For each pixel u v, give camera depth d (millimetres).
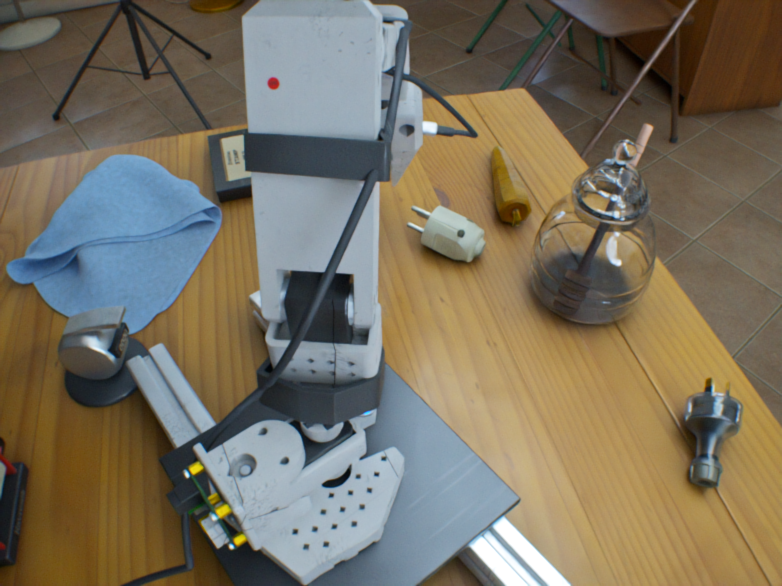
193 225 576
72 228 551
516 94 751
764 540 368
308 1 227
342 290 280
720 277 1623
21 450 414
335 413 296
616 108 1821
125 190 585
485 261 547
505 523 350
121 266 533
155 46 2013
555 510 388
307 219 261
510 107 729
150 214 574
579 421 434
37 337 486
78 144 2085
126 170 598
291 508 318
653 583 353
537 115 717
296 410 298
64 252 530
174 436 389
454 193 614
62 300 511
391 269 540
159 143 681
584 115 2190
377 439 382
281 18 225
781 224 1779
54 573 355
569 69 2441
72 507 386
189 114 2205
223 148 642
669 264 1658
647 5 1793
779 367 1412
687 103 2158
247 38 230
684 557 364
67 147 2074
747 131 2140
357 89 235
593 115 2192
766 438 420
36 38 2700
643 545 370
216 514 271
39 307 509
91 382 447
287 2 227
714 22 1929
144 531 377
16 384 454
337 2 226
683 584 352
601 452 416
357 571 325
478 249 533
